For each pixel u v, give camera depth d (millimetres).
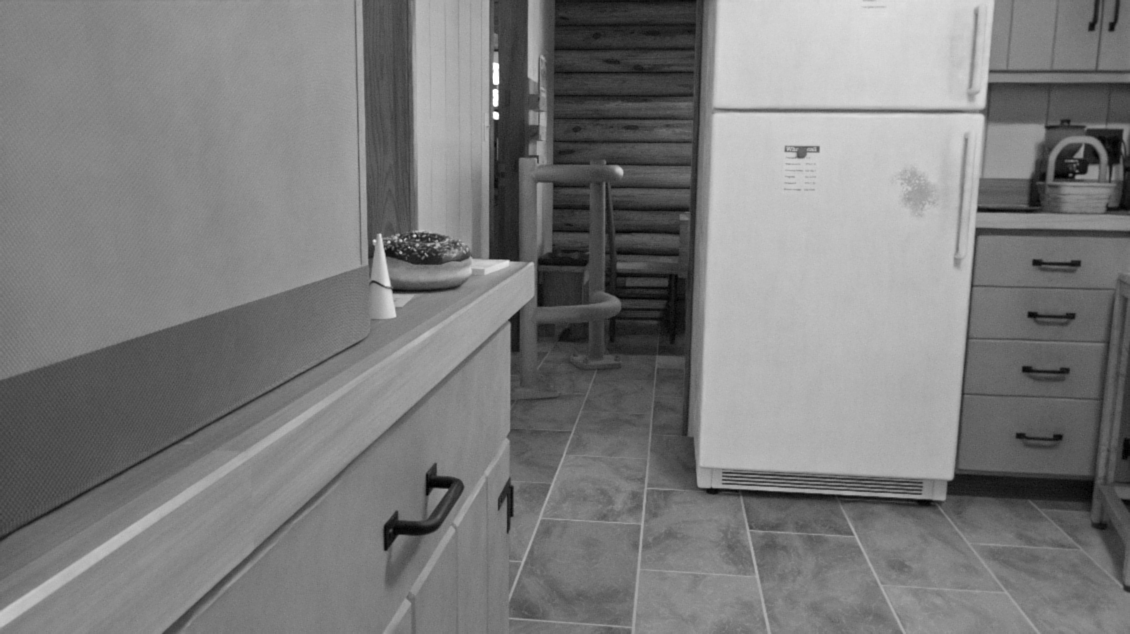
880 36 2538
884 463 2725
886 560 2423
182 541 316
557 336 5593
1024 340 2731
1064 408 2741
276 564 450
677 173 6051
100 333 317
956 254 2584
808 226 2643
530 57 5045
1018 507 2820
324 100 512
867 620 2097
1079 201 2685
